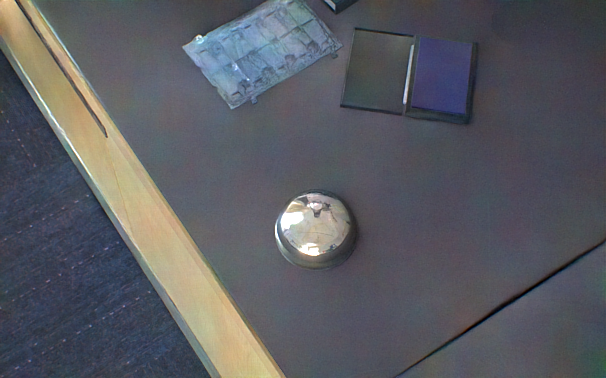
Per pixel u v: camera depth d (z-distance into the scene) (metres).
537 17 1.232
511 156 1.137
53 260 2.068
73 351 1.975
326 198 1.059
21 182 2.154
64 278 2.049
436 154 1.138
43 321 2.004
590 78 1.189
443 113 1.154
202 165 1.130
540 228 1.094
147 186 1.144
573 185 1.120
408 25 1.225
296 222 1.046
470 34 1.219
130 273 2.055
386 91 1.176
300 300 1.053
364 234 1.090
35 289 2.037
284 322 1.041
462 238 1.088
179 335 1.992
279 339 1.032
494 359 1.023
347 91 1.176
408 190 1.116
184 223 1.095
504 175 1.126
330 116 1.162
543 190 1.117
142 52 1.203
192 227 1.092
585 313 1.048
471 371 1.017
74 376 1.951
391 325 1.040
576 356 1.025
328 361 1.021
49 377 1.949
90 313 2.013
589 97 1.176
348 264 1.073
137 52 1.203
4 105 2.248
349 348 1.028
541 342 1.032
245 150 1.139
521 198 1.112
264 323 1.040
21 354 1.971
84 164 1.943
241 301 1.052
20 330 1.995
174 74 1.188
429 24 1.226
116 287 2.040
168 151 1.138
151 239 1.658
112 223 2.109
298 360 1.021
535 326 1.040
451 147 1.143
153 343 1.984
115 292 2.035
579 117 1.163
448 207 1.106
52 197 2.138
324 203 1.051
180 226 1.094
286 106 1.168
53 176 2.162
